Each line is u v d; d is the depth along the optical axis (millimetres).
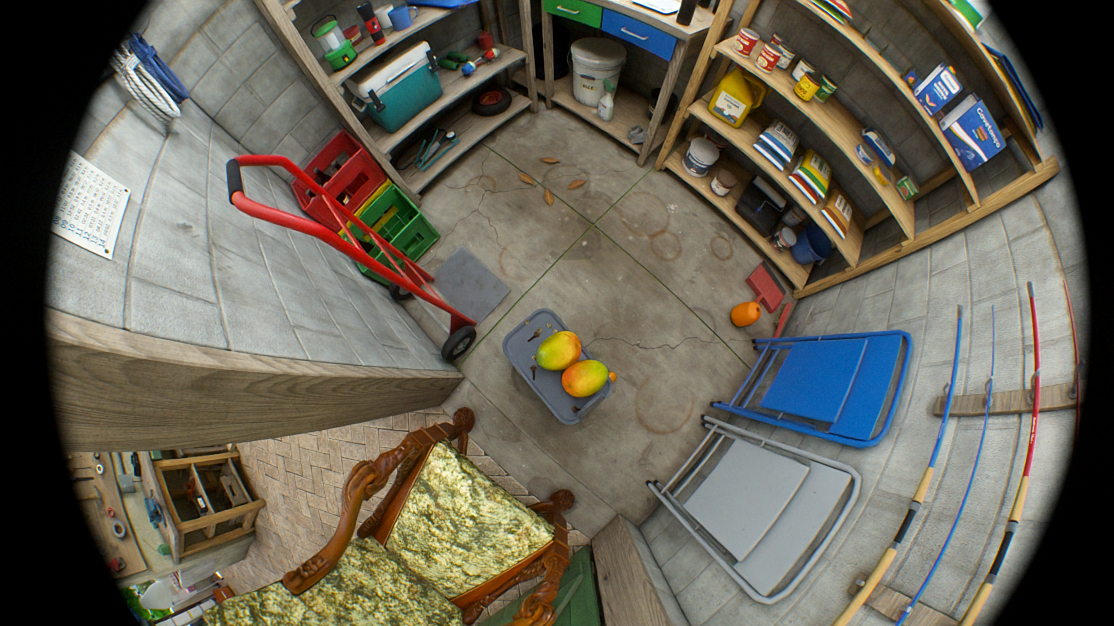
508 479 1253
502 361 1359
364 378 583
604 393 1005
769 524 570
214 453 944
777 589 407
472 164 1570
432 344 1316
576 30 1402
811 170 896
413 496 825
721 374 1358
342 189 1050
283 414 375
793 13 541
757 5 610
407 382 814
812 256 1234
